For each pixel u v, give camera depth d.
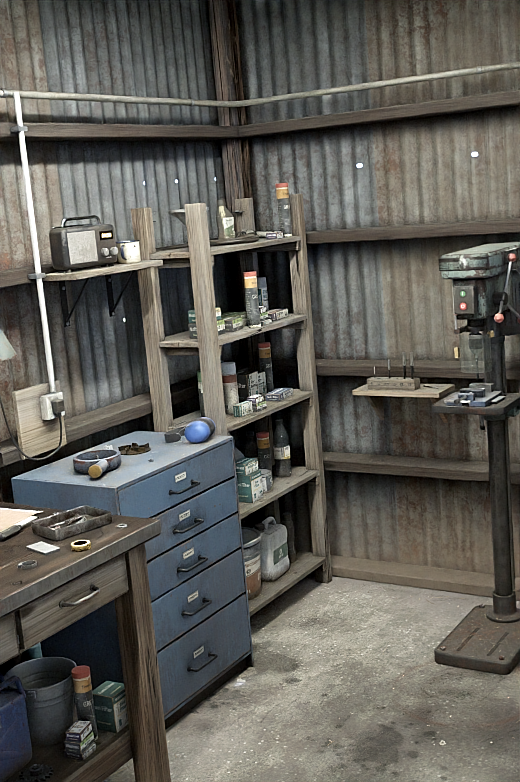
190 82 4.719
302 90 4.733
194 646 3.757
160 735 3.250
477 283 3.775
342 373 4.732
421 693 3.776
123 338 4.351
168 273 4.619
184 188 4.682
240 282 4.941
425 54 4.409
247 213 4.722
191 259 4.011
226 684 3.976
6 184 3.778
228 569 3.935
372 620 4.444
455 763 3.307
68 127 3.809
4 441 3.741
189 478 3.707
